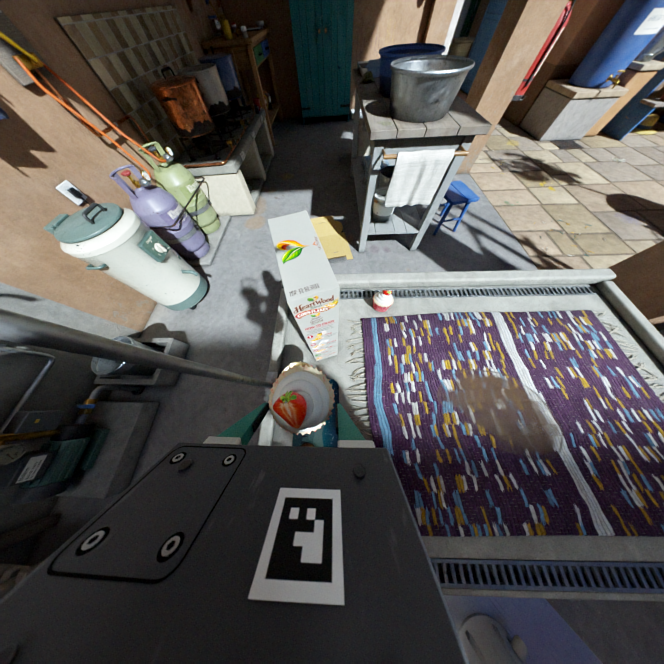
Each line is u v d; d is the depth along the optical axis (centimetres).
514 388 41.9
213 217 151.5
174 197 115.1
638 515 31.1
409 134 74.9
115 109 103.6
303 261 21.8
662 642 54.2
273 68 242.4
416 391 43.1
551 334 47.5
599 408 39.1
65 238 68.4
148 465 84.3
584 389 41.0
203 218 145.2
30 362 73.5
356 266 134.8
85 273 91.1
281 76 252.9
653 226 139.0
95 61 93.3
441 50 79.1
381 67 88.5
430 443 38.1
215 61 146.4
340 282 55.7
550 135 209.5
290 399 11.9
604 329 47.4
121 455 78.4
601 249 130.7
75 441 71.8
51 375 79.2
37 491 62.4
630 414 38.2
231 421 91.4
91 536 5.3
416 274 55.2
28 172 73.2
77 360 87.8
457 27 356.0
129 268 83.1
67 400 84.1
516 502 33.0
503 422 38.9
